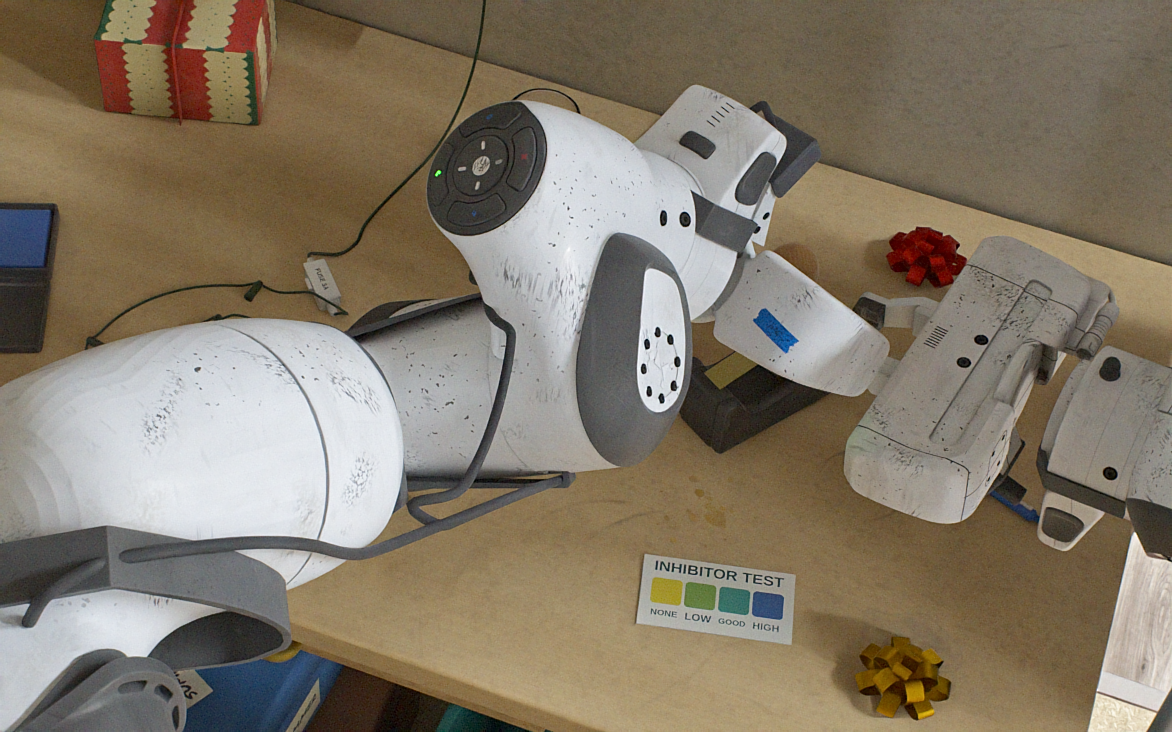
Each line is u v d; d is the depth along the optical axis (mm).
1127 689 2293
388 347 995
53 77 1708
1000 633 1427
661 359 967
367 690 2020
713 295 1064
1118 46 1541
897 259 1630
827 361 1080
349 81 1736
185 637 768
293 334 771
